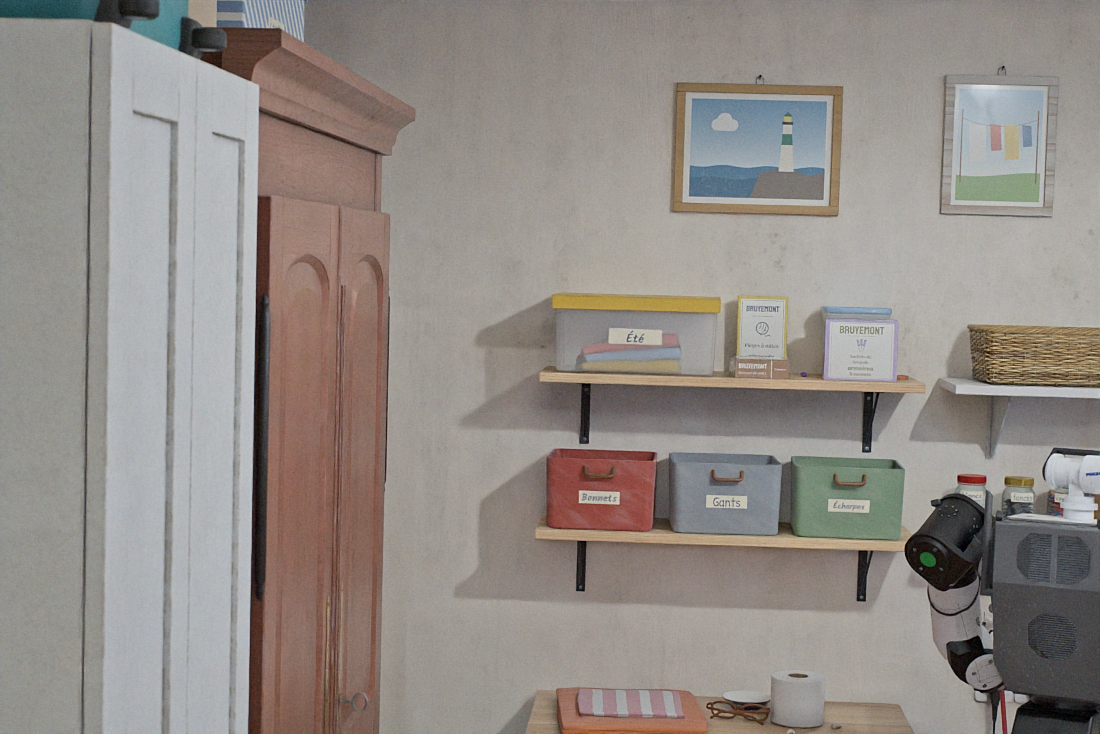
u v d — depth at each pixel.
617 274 4.264
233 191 2.212
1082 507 3.350
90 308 1.697
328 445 2.894
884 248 4.227
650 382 4.022
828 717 4.114
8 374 1.703
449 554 4.321
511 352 4.287
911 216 4.220
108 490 1.713
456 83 4.259
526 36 4.245
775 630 4.289
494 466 4.304
